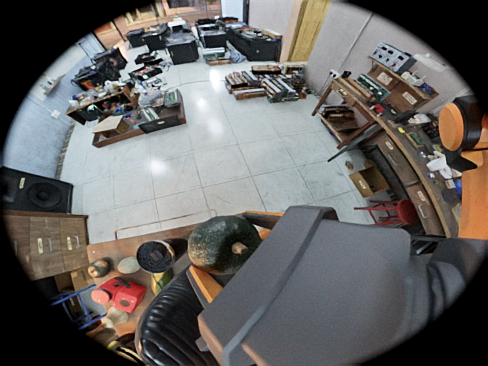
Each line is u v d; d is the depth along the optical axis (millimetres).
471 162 91
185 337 89
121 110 1529
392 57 668
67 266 710
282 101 1731
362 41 858
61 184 1074
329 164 1447
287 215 83
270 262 59
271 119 1625
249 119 1608
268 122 1604
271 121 1613
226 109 1657
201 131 1519
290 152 1471
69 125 1515
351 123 1519
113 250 360
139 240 379
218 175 1346
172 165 1362
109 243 366
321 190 1341
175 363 62
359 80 1067
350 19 767
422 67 607
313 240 61
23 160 861
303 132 1579
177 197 1256
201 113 1620
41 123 1065
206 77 1935
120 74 1968
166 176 1320
